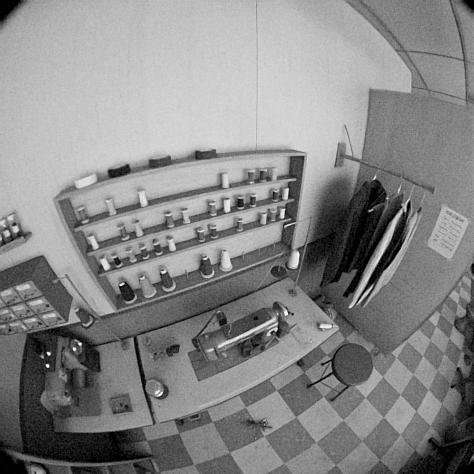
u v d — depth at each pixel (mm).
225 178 692
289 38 511
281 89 646
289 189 919
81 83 311
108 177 475
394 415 763
